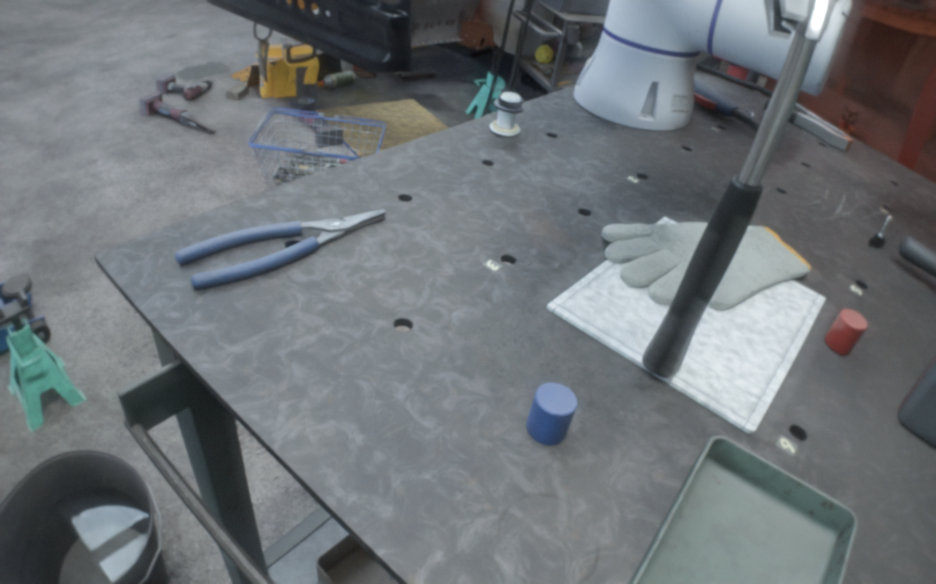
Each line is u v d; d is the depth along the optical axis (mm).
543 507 378
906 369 541
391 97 3117
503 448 409
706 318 551
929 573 363
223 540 398
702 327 539
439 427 415
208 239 547
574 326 522
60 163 2205
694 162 844
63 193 2043
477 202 670
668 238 633
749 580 349
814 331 567
